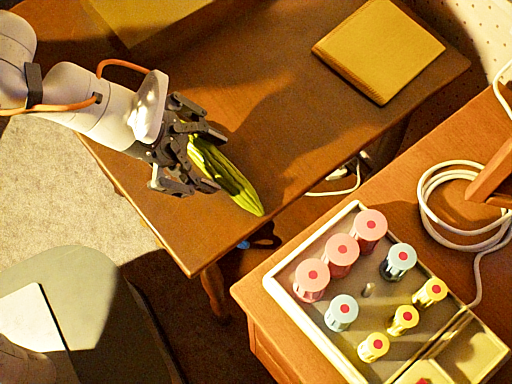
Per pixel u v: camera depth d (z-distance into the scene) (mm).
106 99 684
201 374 1440
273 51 941
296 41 949
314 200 1395
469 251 795
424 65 924
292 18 966
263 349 1063
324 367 745
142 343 1177
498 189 651
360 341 718
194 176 788
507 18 850
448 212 825
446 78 922
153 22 963
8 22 615
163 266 1545
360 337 719
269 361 1106
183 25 961
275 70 927
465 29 934
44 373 1080
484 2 867
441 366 693
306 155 870
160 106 687
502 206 676
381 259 757
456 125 878
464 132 874
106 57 936
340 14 969
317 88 915
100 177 1642
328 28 958
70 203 1613
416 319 667
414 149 863
